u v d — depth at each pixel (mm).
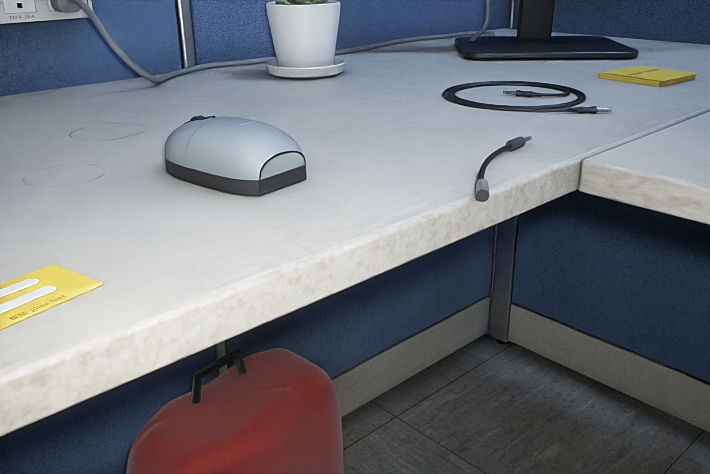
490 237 1542
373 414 1403
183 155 448
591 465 1256
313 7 783
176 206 412
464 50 958
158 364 292
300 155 444
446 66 892
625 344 1384
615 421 1372
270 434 769
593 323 1427
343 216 393
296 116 633
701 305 1244
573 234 1403
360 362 1351
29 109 678
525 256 1510
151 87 780
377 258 371
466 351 1618
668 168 469
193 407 782
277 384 822
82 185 452
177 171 457
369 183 448
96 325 281
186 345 299
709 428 1300
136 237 368
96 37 825
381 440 1328
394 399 1449
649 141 535
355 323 1305
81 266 334
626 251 1325
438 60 941
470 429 1355
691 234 1221
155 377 1024
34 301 300
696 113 623
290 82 798
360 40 1113
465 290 1533
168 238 366
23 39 770
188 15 895
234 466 729
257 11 967
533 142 537
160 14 871
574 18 1271
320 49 811
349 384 1346
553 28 1308
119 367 279
